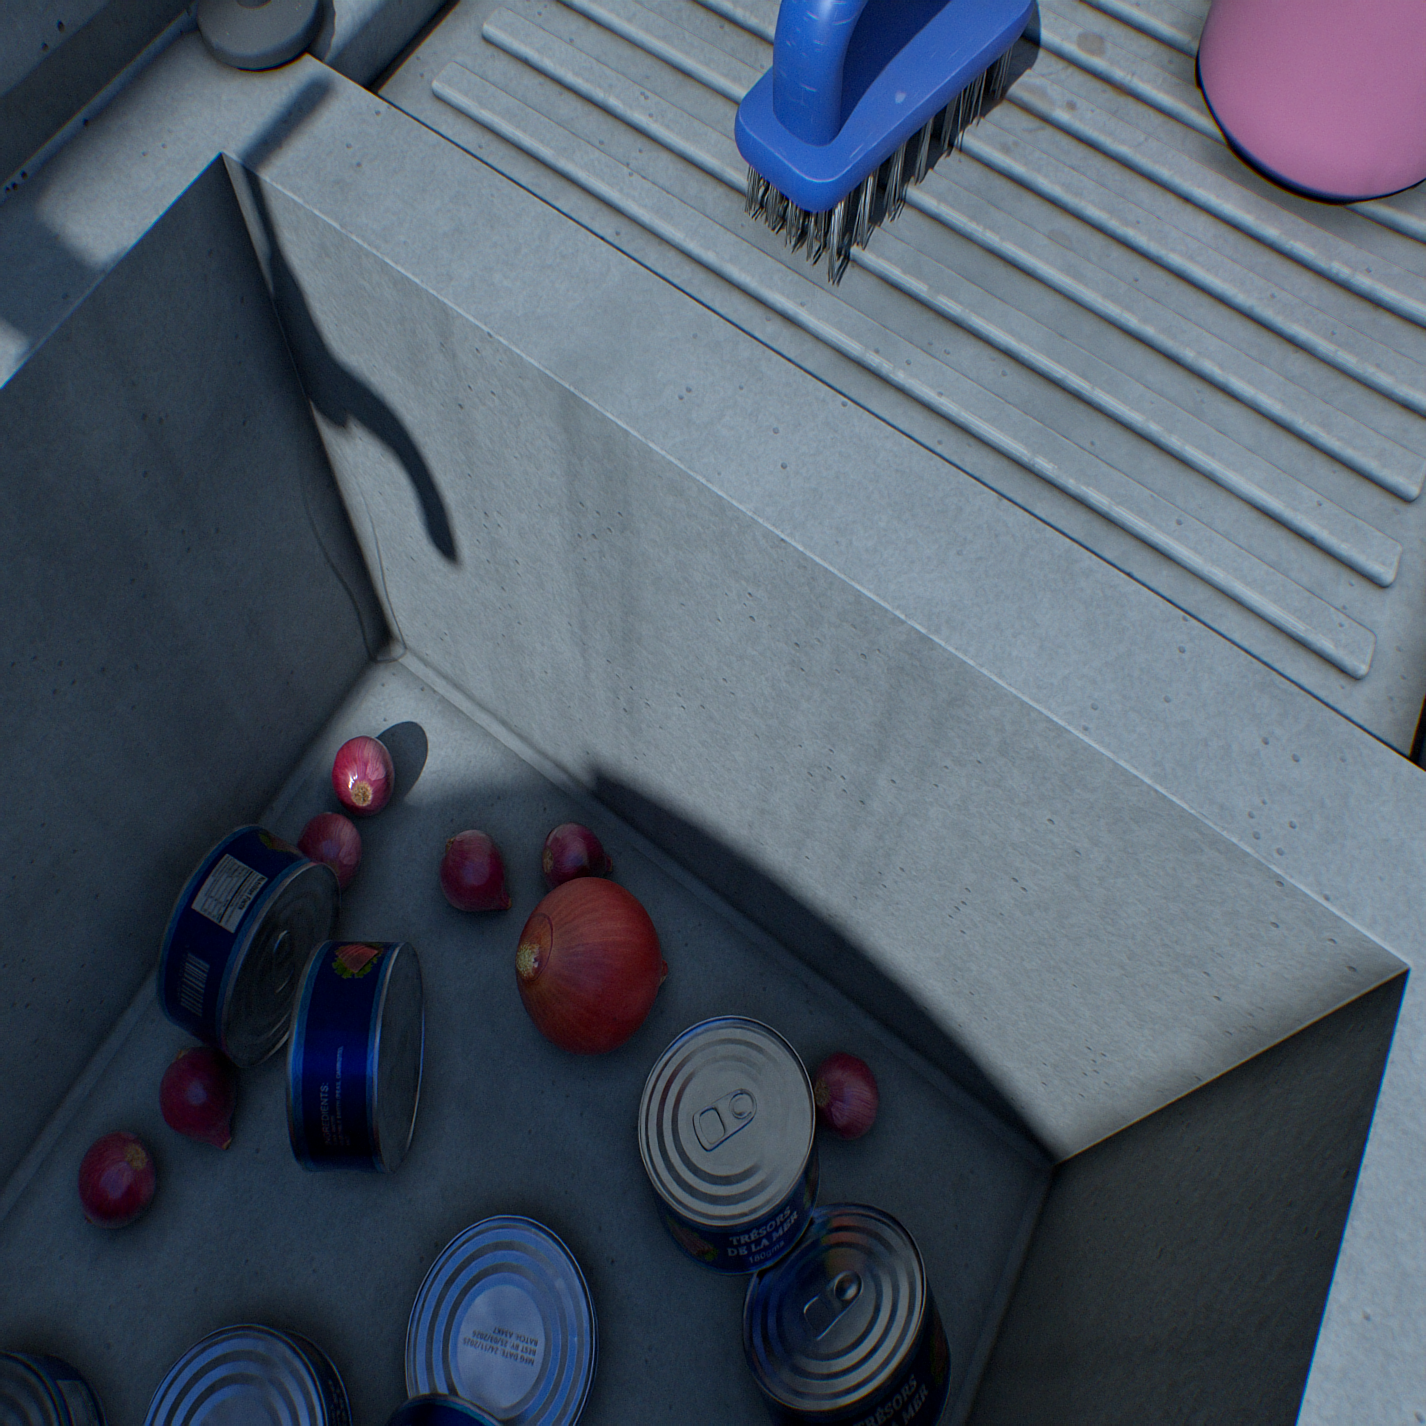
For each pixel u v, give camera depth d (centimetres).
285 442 45.1
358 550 53.2
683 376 32.9
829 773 38.6
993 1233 49.1
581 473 35.5
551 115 41.2
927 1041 49.9
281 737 53.9
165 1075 47.9
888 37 37.1
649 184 39.3
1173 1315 31.2
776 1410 41.0
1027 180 40.1
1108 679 29.4
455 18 43.2
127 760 44.4
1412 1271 24.1
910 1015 49.1
